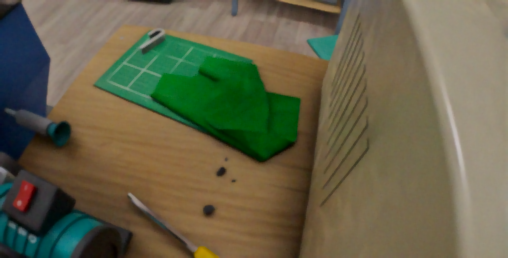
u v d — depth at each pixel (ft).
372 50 0.608
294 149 1.262
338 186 0.659
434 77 0.311
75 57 5.568
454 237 0.200
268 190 1.135
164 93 1.366
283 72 1.560
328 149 0.877
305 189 1.147
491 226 0.190
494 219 0.194
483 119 0.269
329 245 0.593
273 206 1.095
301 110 1.402
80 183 1.077
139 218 1.019
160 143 1.232
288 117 1.363
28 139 1.602
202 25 6.411
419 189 0.288
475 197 0.208
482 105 0.283
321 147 1.038
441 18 0.407
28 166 1.090
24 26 1.200
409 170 0.325
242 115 1.333
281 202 1.107
